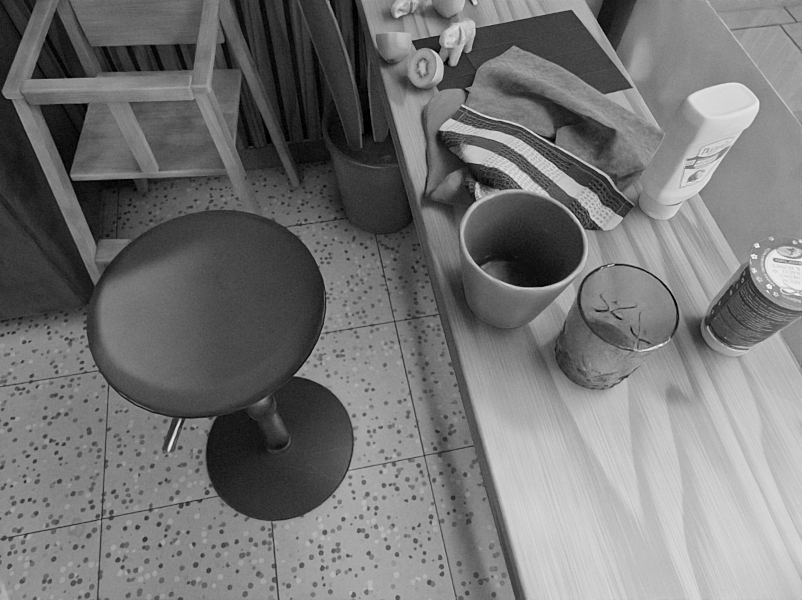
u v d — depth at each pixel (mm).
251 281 872
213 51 1147
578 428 511
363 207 1737
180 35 1368
